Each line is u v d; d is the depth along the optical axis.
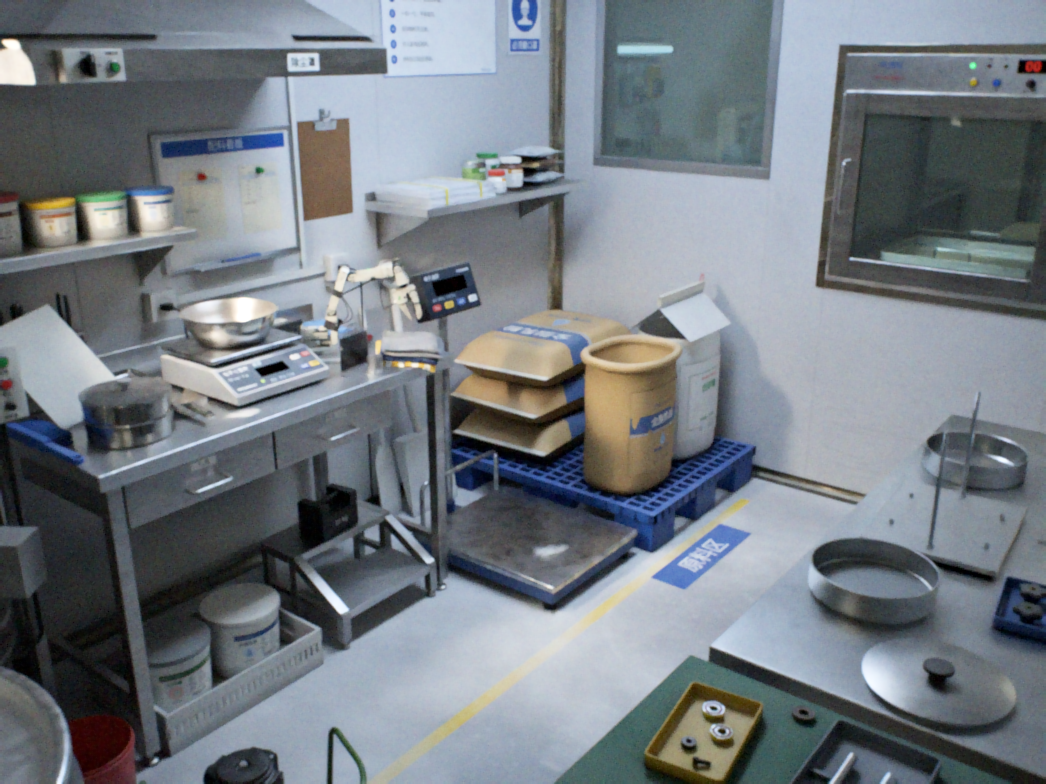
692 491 3.594
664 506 3.461
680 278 4.064
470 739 2.523
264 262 3.176
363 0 3.278
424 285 3.222
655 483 3.578
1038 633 1.494
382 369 2.799
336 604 2.874
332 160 3.303
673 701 1.326
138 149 2.756
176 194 2.867
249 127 3.014
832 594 1.565
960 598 1.611
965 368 3.456
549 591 3.048
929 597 1.539
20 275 2.568
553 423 3.824
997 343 3.369
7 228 2.341
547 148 3.898
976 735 1.291
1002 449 2.140
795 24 3.505
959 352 3.455
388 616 3.069
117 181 2.726
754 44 5.540
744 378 4.004
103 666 2.493
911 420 3.624
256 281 3.147
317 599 2.963
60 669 2.809
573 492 3.587
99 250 2.494
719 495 3.894
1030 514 1.900
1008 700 1.342
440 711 2.629
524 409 3.740
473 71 3.764
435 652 2.886
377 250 3.561
